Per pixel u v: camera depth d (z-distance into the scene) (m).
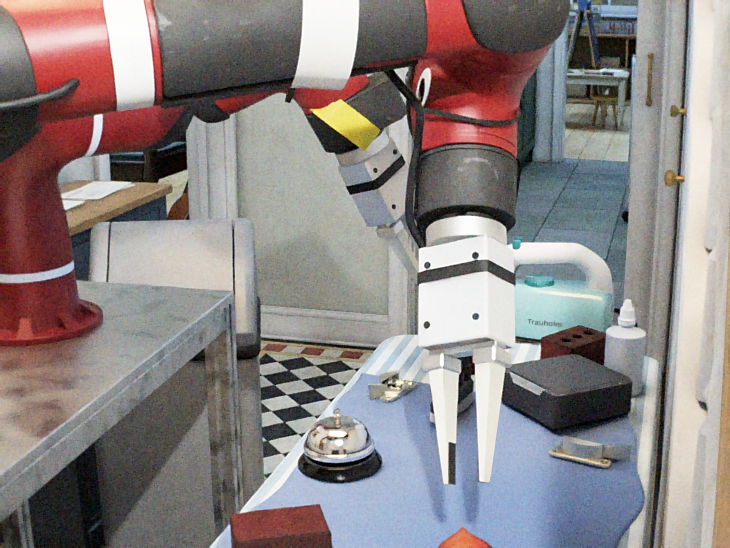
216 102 1.193
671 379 1.607
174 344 1.516
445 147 0.855
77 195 2.710
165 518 2.294
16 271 1.485
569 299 1.460
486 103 0.852
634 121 3.671
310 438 1.061
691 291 0.973
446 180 0.847
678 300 1.572
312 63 0.715
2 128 0.678
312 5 0.699
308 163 3.979
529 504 1.000
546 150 8.071
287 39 0.700
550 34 0.783
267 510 0.880
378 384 1.296
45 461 1.184
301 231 4.058
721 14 1.028
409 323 4.045
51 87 0.666
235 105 1.202
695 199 1.023
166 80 0.688
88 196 2.695
